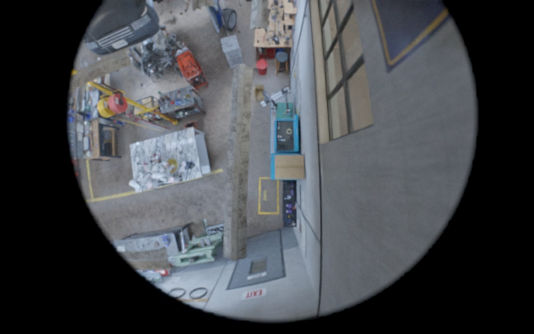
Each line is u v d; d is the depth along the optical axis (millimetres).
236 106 2306
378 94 851
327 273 1472
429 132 534
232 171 2108
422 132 566
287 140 3714
